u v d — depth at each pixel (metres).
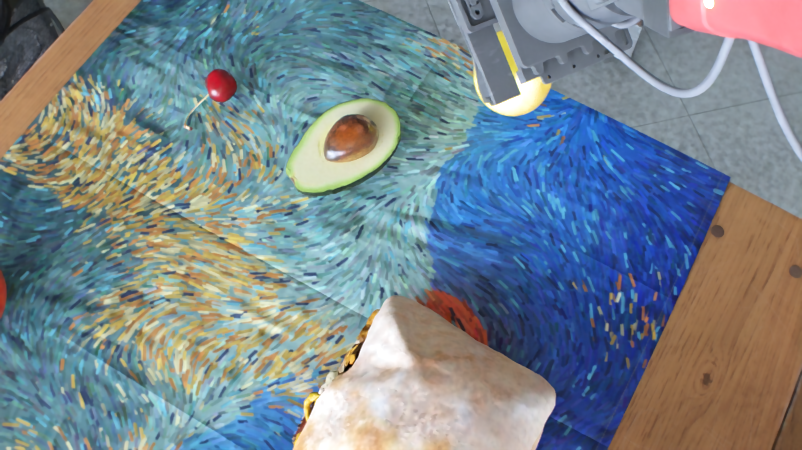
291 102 0.738
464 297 0.665
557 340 0.652
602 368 0.643
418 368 0.573
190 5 0.782
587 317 0.661
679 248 0.688
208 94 0.729
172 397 0.624
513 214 0.697
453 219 0.694
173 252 0.674
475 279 0.672
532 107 0.702
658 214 0.701
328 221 0.690
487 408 0.567
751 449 0.619
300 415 0.622
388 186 0.705
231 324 0.650
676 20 0.422
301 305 0.659
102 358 0.635
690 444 0.620
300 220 0.690
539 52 0.598
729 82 1.700
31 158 0.708
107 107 0.732
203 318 0.652
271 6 0.783
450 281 0.670
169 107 0.733
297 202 0.696
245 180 0.704
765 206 0.709
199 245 0.678
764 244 0.693
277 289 0.664
